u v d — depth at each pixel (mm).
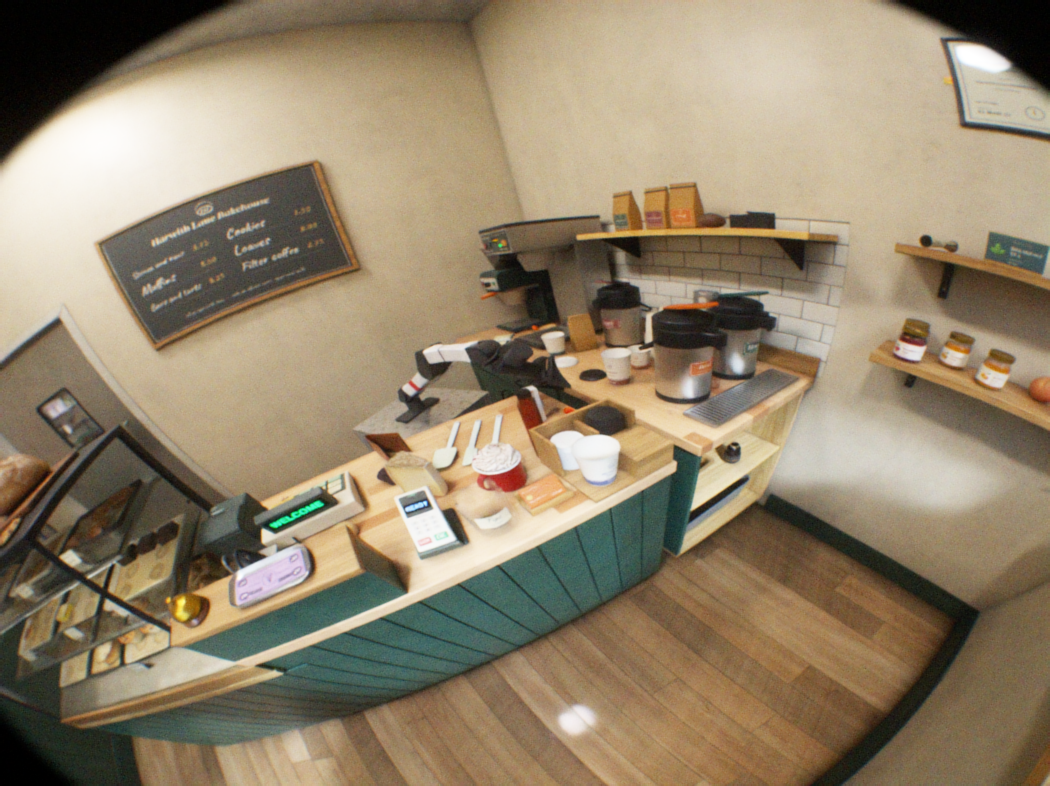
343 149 897
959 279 461
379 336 1640
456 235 1496
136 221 580
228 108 434
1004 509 594
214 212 790
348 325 1514
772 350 1073
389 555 642
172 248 778
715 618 1159
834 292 771
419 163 1125
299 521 675
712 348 851
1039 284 246
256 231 966
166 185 563
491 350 864
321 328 1445
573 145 987
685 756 683
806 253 751
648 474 741
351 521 740
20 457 224
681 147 728
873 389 854
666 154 786
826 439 1107
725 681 919
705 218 773
